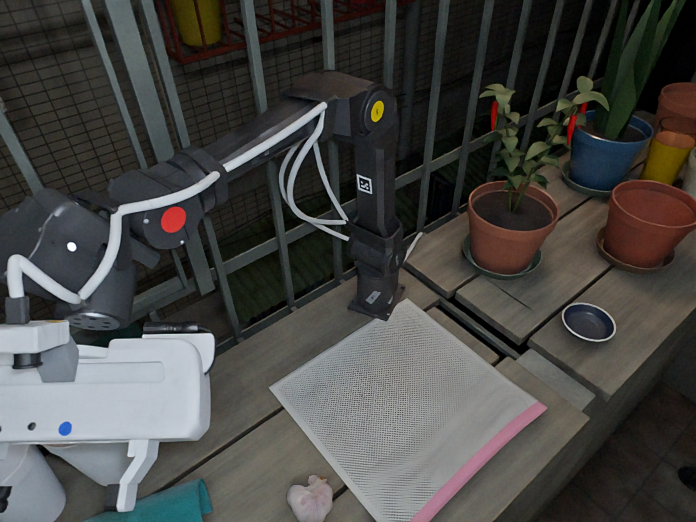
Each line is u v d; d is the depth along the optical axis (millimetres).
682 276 908
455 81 4061
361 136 558
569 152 1252
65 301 371
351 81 543
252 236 3552
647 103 7462
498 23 4193
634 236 867
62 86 2356
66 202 340
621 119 1010
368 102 530
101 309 373
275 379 761
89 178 2672
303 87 522
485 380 748
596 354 781
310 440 684
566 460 1049
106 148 2645
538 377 777
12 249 331
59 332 317
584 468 1616
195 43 2367
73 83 2379
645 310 848
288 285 862
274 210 750
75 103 2431
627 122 1012
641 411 1765
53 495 595
